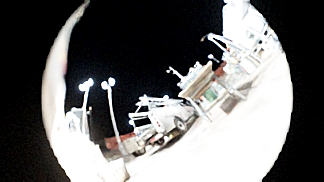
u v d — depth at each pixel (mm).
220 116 1161
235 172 136
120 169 713
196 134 1336
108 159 2990
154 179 469
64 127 364
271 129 115
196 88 1348
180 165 549
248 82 1050
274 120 120
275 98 168
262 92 370
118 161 797
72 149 256
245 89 961
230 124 600
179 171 448
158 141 3549
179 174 403
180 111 3849
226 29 1042
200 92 1870
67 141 256
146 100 2619
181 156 765
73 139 333
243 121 419
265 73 452
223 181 138
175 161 710
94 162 1227
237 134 367
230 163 207
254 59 932
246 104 582
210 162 337
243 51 1097
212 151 445
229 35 1134
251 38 664
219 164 262
